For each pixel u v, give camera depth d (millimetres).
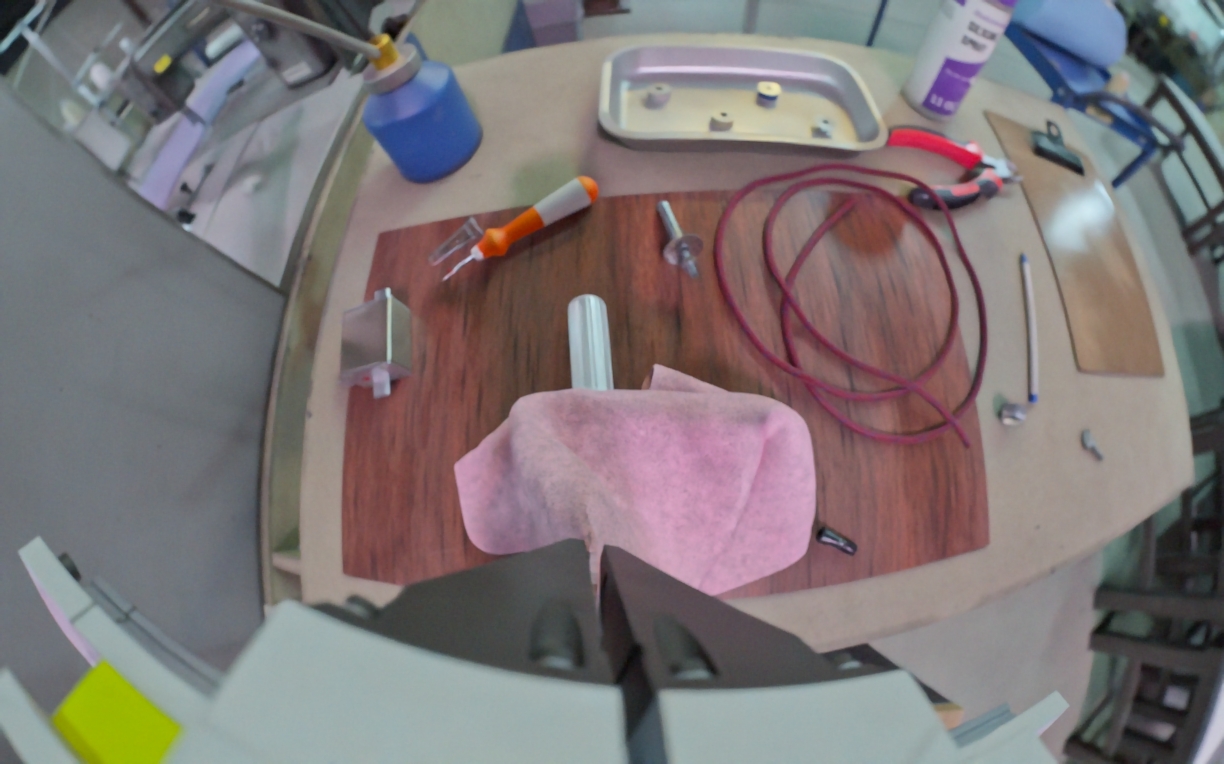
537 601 62
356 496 250
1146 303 215
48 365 86
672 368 254
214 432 233
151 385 174
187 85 372
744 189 281
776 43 348
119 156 400
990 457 215
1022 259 248
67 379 101
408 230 309
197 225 382
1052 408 215
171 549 168
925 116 305
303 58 386
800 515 209
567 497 132
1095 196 259
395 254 304
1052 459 204
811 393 237
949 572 198
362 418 266
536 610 59
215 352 239
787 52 301
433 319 282
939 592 195
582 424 223
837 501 221
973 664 794
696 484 218
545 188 309
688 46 310
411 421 262
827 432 233
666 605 71
